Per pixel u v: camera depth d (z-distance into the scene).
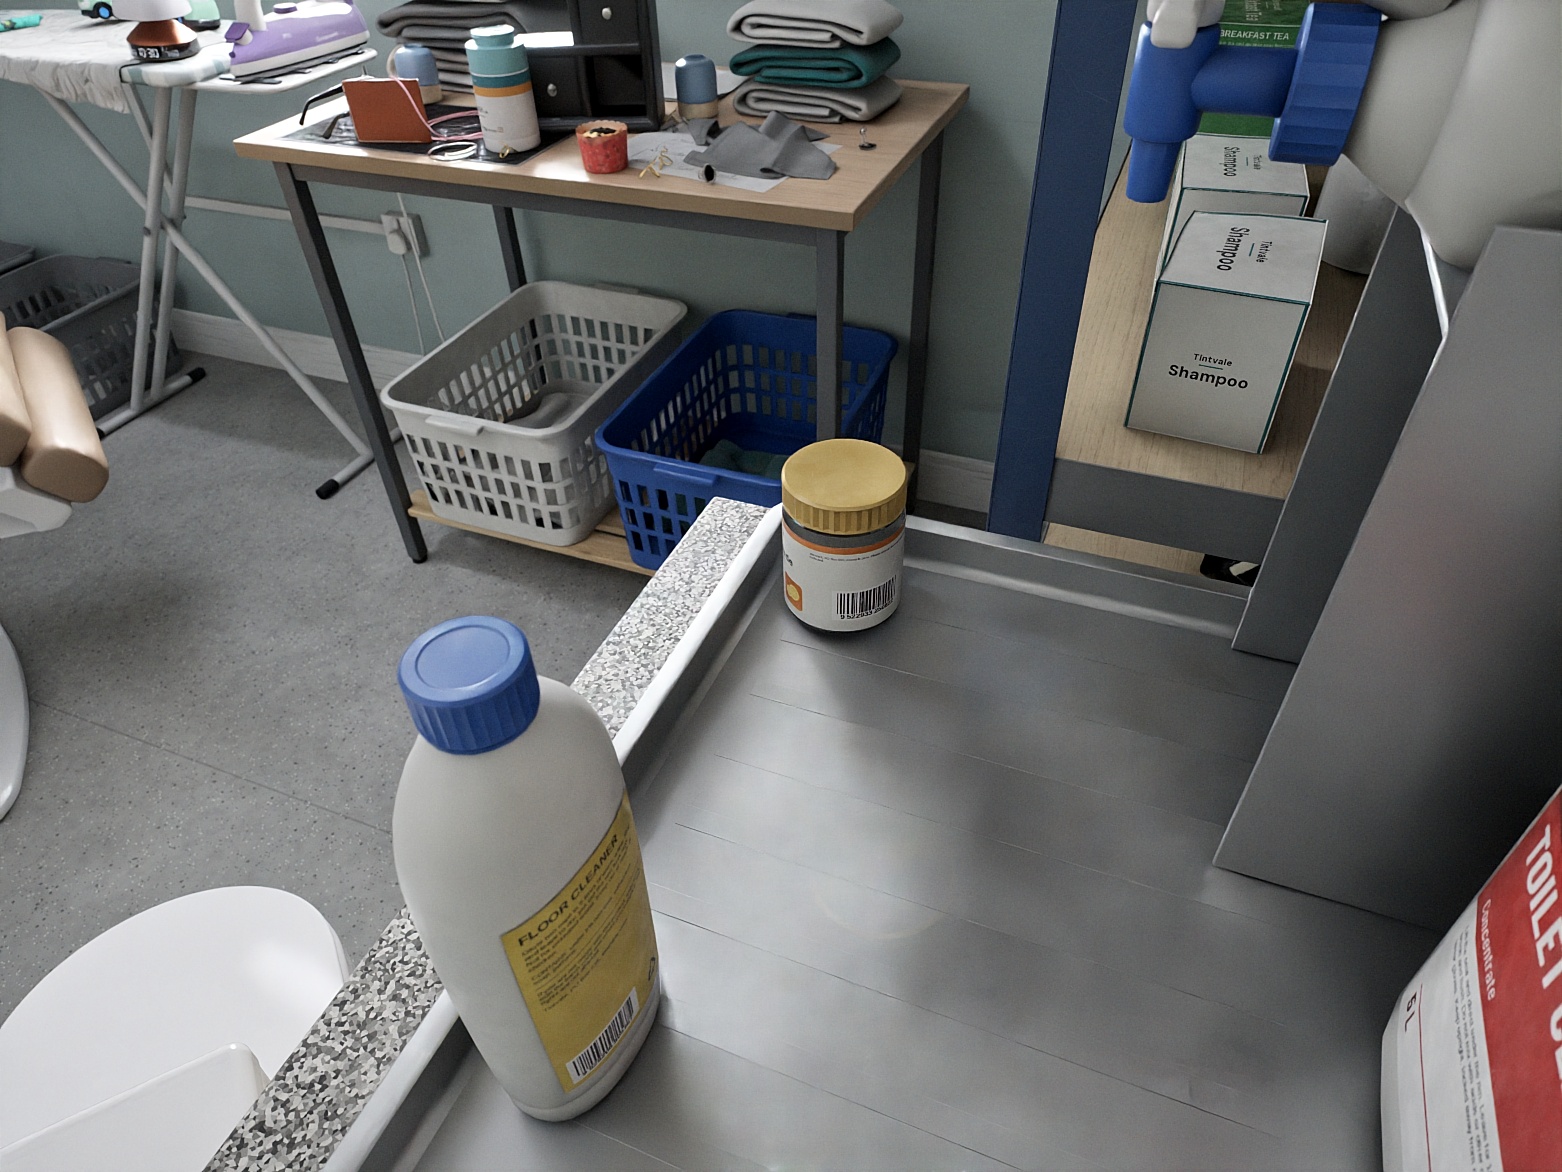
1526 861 0.298
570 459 1.776
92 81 1.730
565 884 0.296
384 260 2.390
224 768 1.681
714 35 1.767
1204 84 0.322
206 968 0.996
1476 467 0.300
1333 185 0.806
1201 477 0.603
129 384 2.634
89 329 2.495
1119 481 0.614
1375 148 0.306
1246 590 0.553
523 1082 0.343
